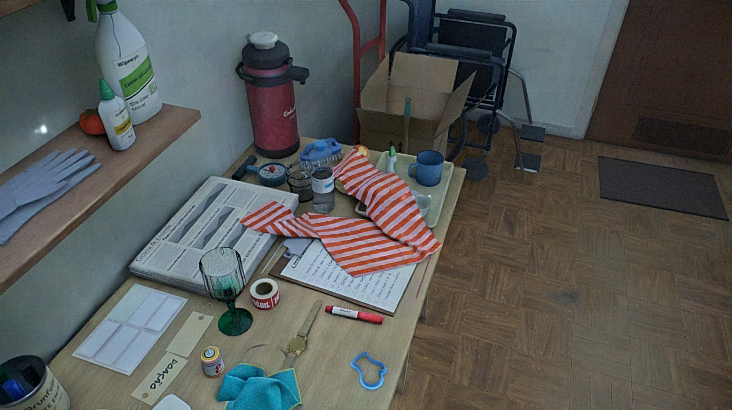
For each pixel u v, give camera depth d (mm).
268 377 1052
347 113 2706
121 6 1100
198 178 1518
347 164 1516
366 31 2711
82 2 1005
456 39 2809
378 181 1410
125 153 963
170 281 1222
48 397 936
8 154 926
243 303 1200
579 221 2531
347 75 2576
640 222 2530
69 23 987
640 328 2052
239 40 1567
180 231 1324
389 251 1322
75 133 1013
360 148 1582
